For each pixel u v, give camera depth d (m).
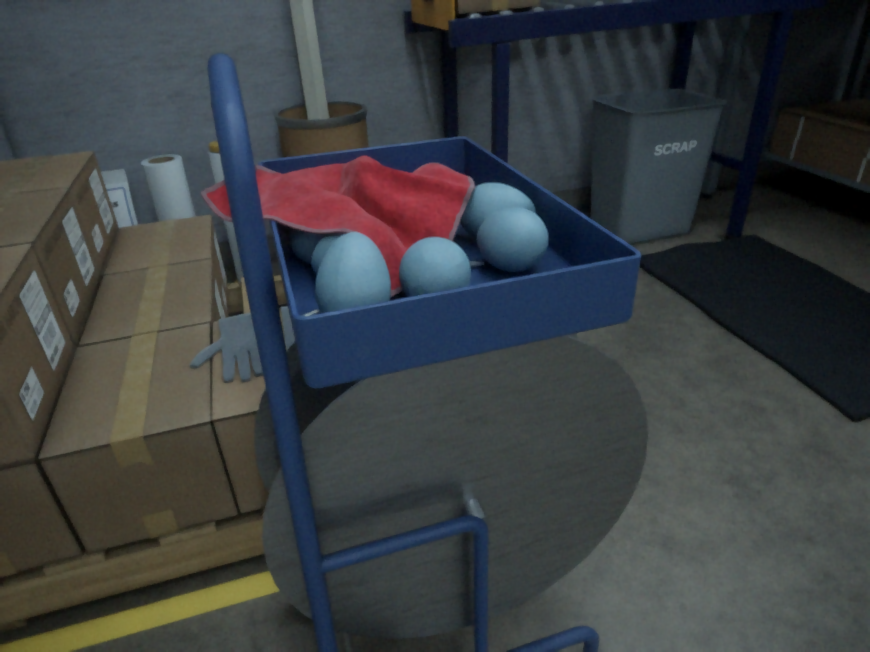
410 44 2.083
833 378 1.524
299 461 0.551
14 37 1.733
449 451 0.660
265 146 2.098
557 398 0.672
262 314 0.467
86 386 1.054
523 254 0.524
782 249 2.187
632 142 2.078
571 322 0.464
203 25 1.866
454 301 0.421
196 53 1.897
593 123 2.271
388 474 0.648
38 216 1.169
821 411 1.438
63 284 1.177
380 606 0.755
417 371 0.592
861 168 2.238
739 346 1.687
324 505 0.641
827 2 2.511
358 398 0.586
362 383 0.579
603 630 0.992
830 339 1.684
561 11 1.674
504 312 0.440
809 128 2.416
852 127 2.236
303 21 1.879
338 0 1.948
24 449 0.885
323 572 0.635
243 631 1.013
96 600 1.072
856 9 2.571
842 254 2.166
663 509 1.203
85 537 0.993
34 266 1.045
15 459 0.889
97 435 0.940
